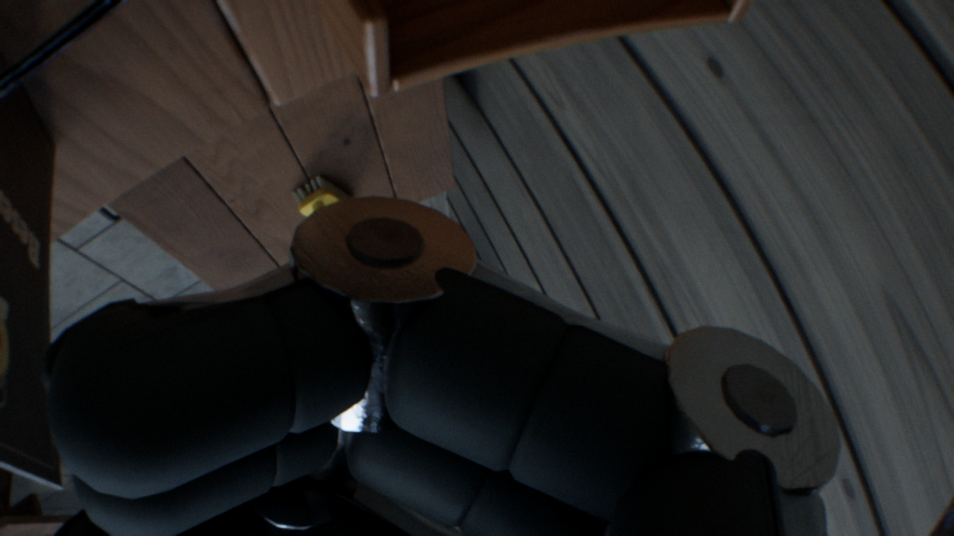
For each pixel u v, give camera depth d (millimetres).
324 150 956
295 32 222
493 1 186
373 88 184
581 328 52
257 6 196
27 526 2305
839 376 492
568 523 71
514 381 53
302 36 226
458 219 2030
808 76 321
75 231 1516
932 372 364
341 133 928
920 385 385
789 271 490
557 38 188
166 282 2077
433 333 53
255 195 994
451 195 1947
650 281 815
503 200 1352
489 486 71
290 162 946
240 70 231
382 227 55
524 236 1345
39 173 196
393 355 55
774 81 359
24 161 179
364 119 915
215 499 66
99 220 1536
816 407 54
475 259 56
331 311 52
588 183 818
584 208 907
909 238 323
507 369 52
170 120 241
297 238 54
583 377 52
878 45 238
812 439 51
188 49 202
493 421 55
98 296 1911
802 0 273
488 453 58
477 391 54
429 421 57
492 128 1118
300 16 213
